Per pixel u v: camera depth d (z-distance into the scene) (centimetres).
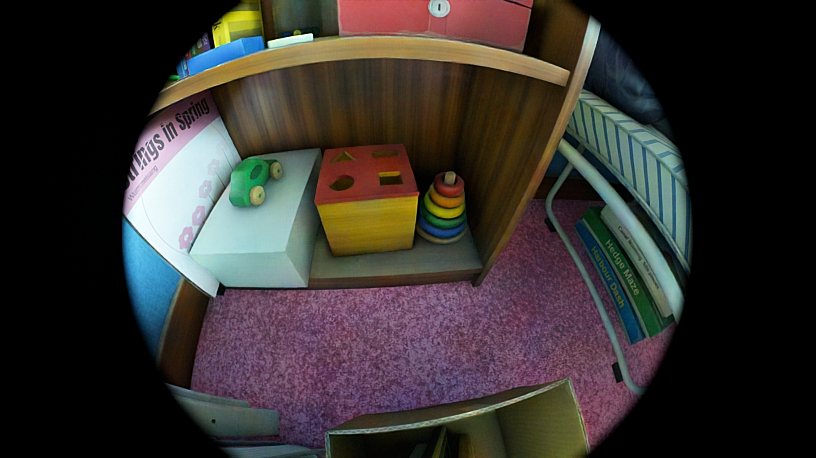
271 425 25.2
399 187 33.6
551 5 13.9
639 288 36.5
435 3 15.0
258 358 34.8
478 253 44.2
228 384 30.1
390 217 36.3
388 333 41.0
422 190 56.2
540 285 48.9
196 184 30.9
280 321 40.4
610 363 34.8
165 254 23.1
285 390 31.8
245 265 30.0
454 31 17.4
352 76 36.9
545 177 63.1
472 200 45.9
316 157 44.3
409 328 41.9
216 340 35.2
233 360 33.5
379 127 46.2
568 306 45.1
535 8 16.4
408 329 41.6
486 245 40.3
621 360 32.1
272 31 26.8
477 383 35.0
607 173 64.5
